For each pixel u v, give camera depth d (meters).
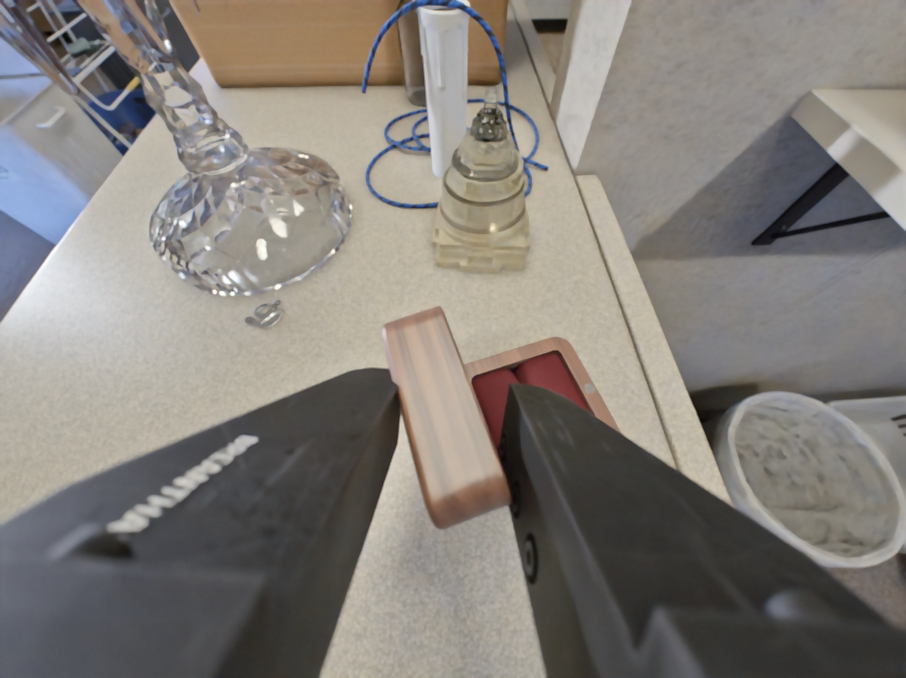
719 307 0.465
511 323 0.193
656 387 0.173
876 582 0.865
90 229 0.233
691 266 0.378
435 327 0.091
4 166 1.101
